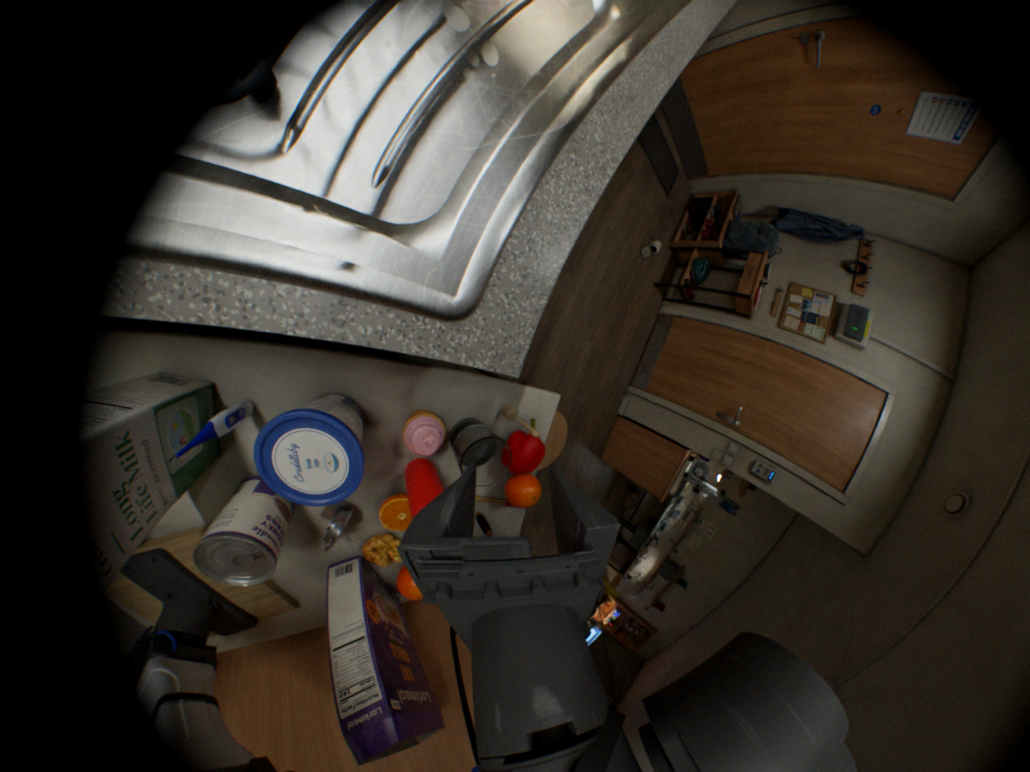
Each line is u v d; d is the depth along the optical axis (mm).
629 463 1942
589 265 945
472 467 129
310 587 136
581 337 1222
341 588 151
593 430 1838
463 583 64
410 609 327
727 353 1350
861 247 499
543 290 132
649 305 1512
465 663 289
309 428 77
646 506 3573
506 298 116
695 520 2943
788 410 1113
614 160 84
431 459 271
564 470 1804
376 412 179
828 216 544
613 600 3889
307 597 131
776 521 2288
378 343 72
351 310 53
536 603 76
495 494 412
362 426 152
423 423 208
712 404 1462
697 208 1017
